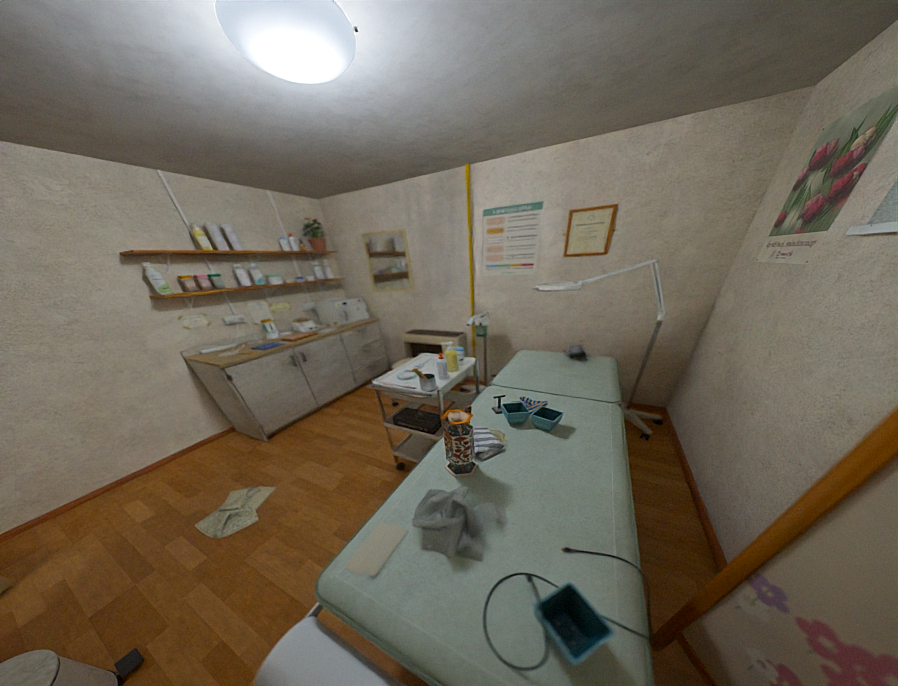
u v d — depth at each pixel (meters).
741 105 1.219
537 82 0.989
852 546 0.393
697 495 1.323
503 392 1.356
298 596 1.037
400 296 2.600
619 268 1.733
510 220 1.856
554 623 0.487
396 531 0.677
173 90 0.914
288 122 1.152
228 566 1.160
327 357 2.301
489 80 0.962
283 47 0.683
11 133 1.107
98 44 0.721
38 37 0.690
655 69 0.958
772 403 0.972
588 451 0.914
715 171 1.352
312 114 1.104
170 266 1.684
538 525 0.674
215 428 2.067
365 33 0.738
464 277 2.218
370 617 0.523
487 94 1.043
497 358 2.492
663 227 1.542
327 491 1.520
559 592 0.482
